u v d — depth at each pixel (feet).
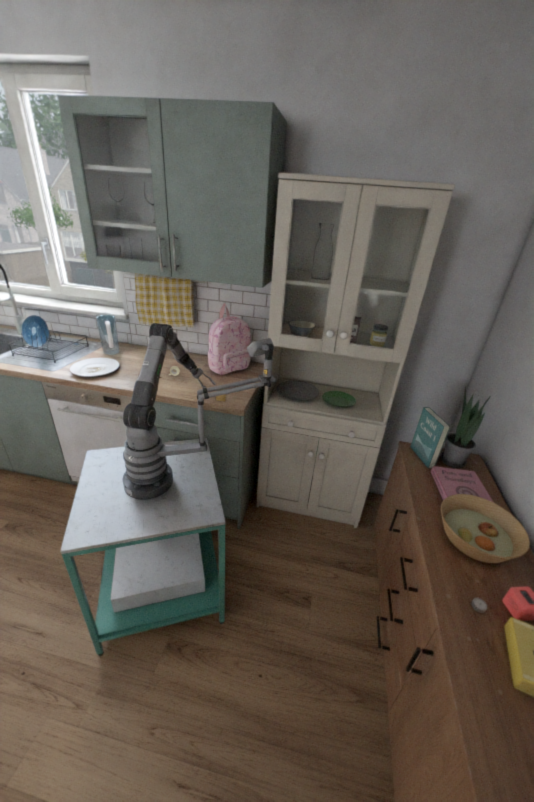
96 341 7.895
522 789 2.318
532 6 4.354
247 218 5.155
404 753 3.567
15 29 5.562
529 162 5.055
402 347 5.371
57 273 7.830
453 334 6.395
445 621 3.260
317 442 6.538
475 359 6.525
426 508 4.530
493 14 4.452
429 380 6.898
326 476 6.913
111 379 6.308
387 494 6.170
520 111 4.823
